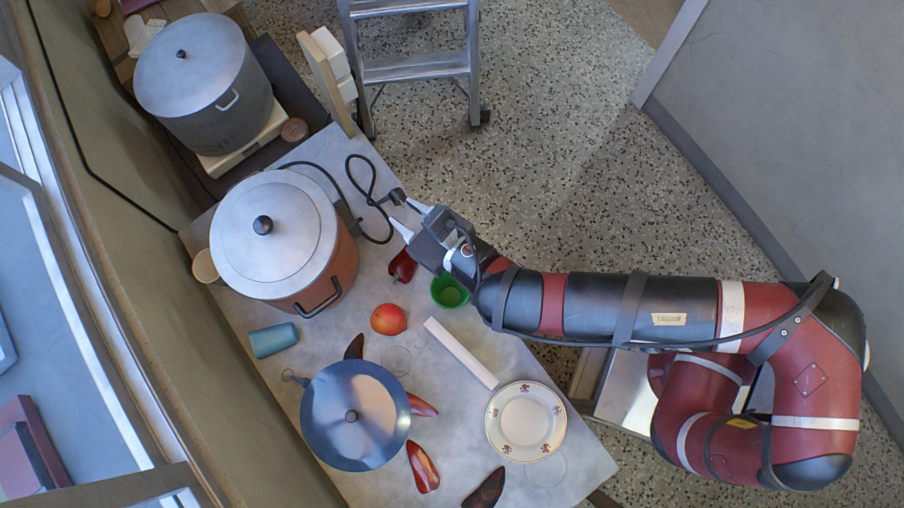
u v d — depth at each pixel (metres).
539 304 0.638
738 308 0.547
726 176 1.777
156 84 1.195
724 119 1.608
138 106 1.683
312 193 0.950
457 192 1.895
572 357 1.752
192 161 1.544
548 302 0.636
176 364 0.816
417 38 2.059
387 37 2.062
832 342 0.493
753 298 0.546
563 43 2.053
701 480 1.643
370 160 1.258
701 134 1.760
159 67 1.205
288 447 1.046
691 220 1.869
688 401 0.855
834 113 1.197
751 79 1.396
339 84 1.063
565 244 1.847
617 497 1.636
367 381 0.995
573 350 1.758
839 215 1.386
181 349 0.874
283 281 0.910
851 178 1.267
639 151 1.935
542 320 0.642
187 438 0.728
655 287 0.591
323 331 1.159
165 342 0.829
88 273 0.771
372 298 1.177
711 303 0.557
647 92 1.862
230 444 0.809
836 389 0.478
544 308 0.638
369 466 0.961
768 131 1.463
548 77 2.013
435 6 1.478
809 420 0.484
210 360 0.969
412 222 1.219
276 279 0.906
